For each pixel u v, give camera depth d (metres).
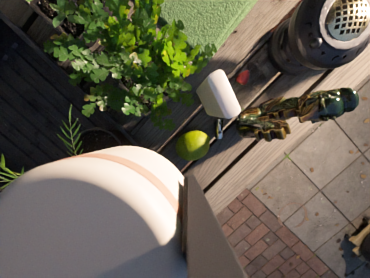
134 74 0.219
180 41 0.194
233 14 0.298
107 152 0.059
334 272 1.384
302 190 1.242
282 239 1.316
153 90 0.211
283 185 1.232
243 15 0.300
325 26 0.214
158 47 0.221
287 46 0.287
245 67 0.319
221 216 1.271
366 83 1.114
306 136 1.168
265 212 1.271
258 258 1.344
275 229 1.299
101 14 0.216
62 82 0.315
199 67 0.222
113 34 0.214
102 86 0.240
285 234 1.309
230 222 1.281
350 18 0.253
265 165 0.356
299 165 1.206
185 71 0.238
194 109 0.332
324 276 1.386
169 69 0.227
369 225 1.196
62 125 0.333
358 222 1.299
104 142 0.267
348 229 1.309
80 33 0.266
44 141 0.335
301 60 0.248
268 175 1.216
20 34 0.249
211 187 0.364
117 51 0.232
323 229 1.306
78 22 0.224
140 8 0.214
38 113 0.325
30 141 0.336
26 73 0.314
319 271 1.376
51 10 0.256
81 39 0.261
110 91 0.241
